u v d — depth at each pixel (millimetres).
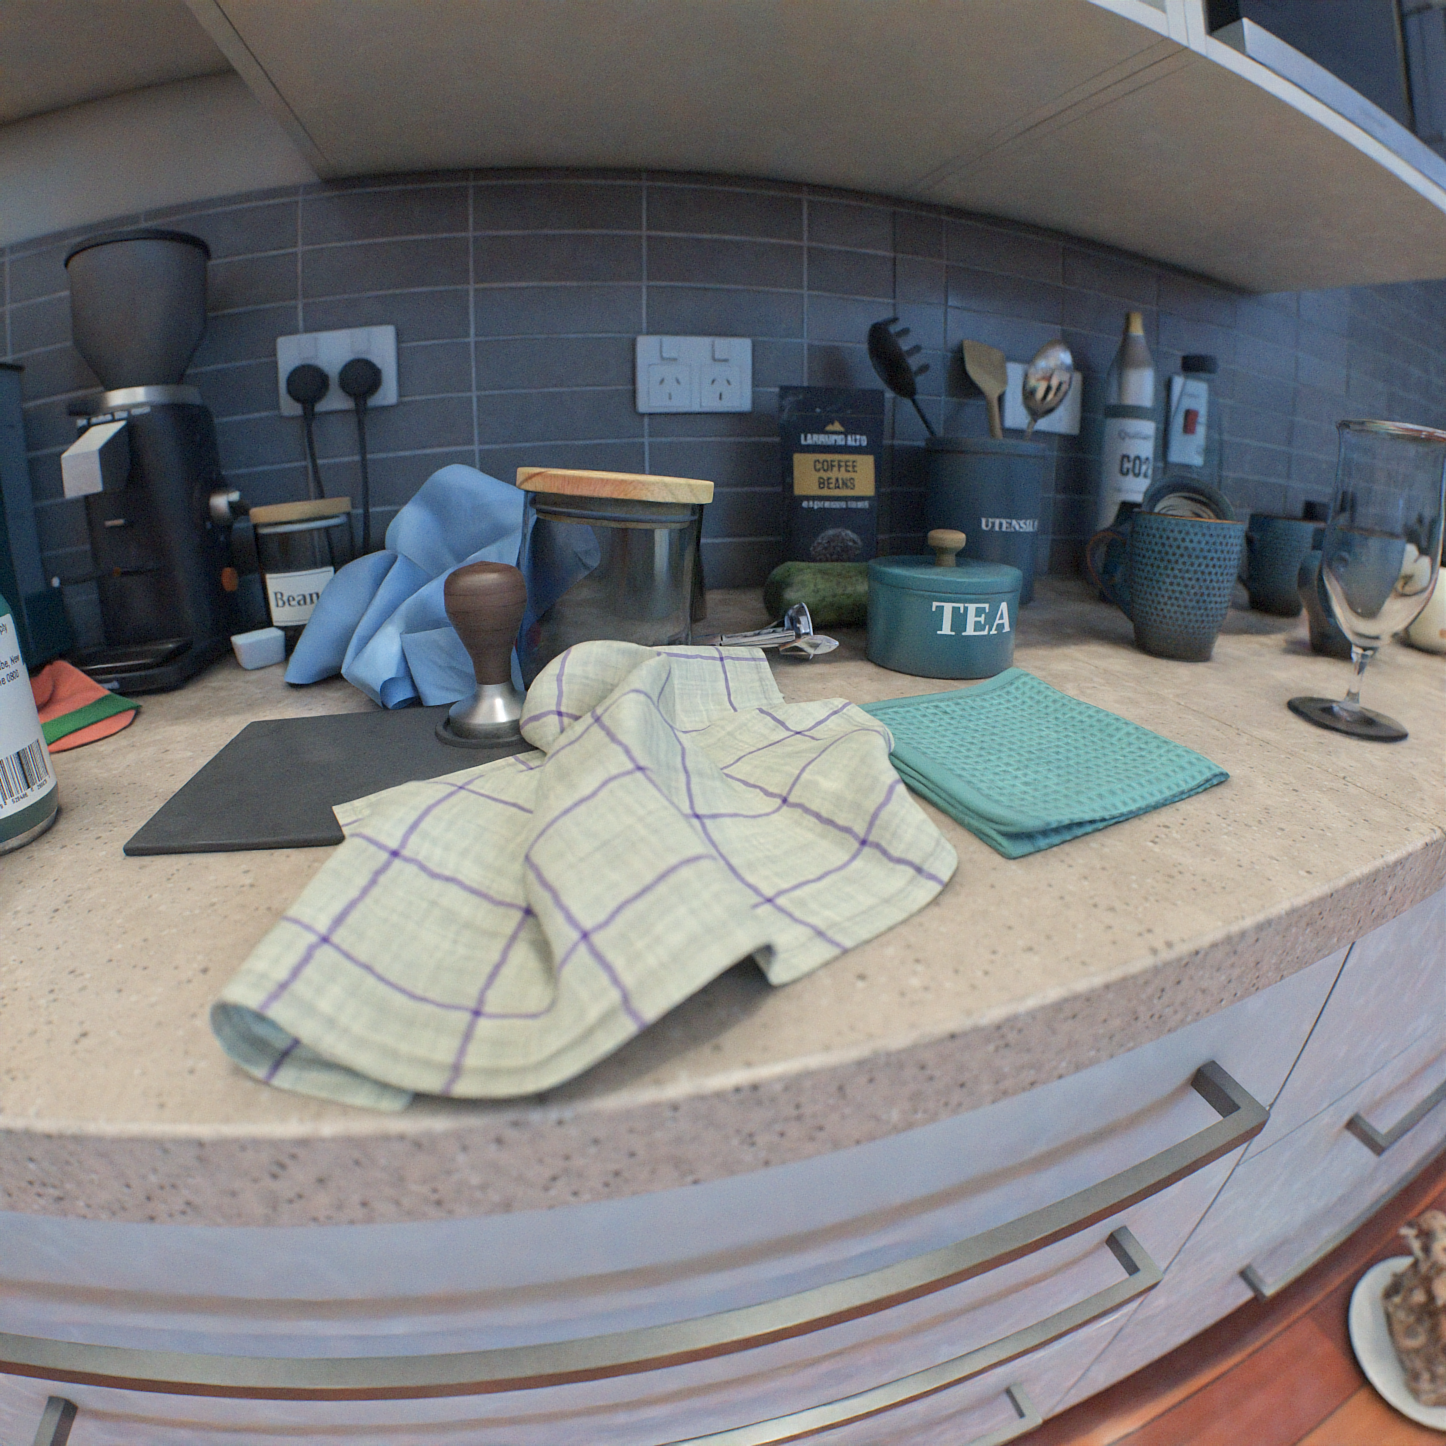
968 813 266
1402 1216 717
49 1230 150
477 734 338
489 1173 147
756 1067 160
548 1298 209
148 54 382
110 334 501
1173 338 786
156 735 357
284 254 530
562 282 609
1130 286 748
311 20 281
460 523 478
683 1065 159
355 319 570
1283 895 208
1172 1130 287
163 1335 177
